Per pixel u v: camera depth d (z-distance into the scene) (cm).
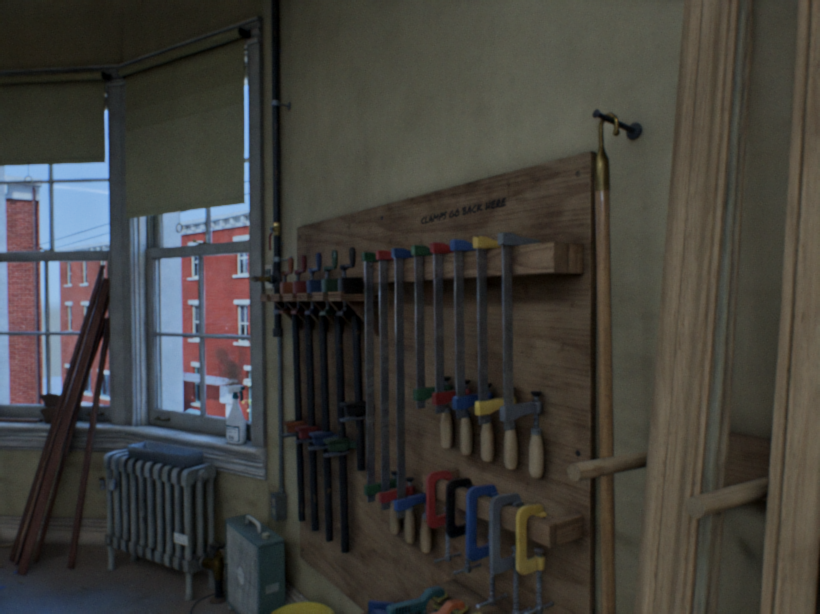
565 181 120.4
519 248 119.4
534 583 129.4
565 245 113.7
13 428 317.5
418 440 164.9
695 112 85.7
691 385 81.4
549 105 126.0
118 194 312.9
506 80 136.5
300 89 229.9
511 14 134.8
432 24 159.4
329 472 203.6
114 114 312.1
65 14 315.4
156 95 293.8
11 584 273.3
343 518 194.3
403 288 153.6
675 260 85.1
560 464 122.8
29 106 314.1
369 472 166.2
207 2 279.3
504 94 137.1
